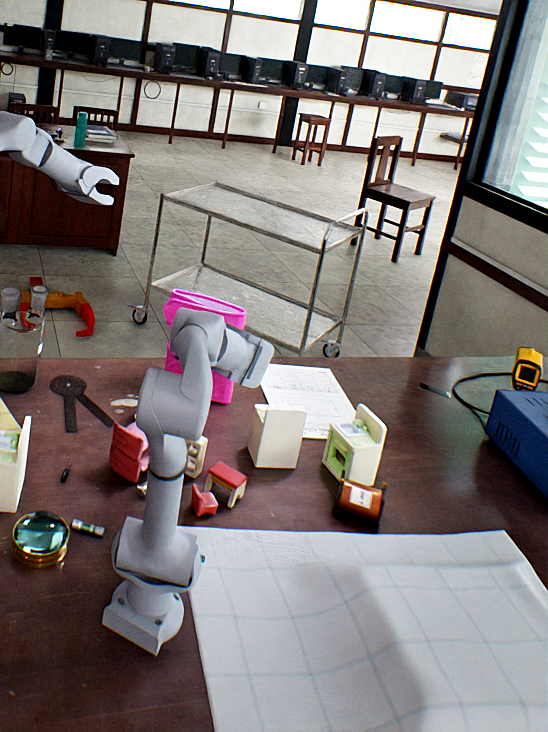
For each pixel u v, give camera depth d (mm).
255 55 9354
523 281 3140
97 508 1174
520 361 1625
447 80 10254
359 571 1064
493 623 1008
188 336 817
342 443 1336
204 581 1057
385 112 10116
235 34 9203
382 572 1069
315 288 3137
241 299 3730
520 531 1278
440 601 1033
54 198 4477
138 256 4780
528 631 1003
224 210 3539
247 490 1275
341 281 4900
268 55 9403
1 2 8322
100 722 831
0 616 949
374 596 1022
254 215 3532
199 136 9418
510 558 1201
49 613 964
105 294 4099
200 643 953
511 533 1269
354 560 1142
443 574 1084
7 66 8532
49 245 4552
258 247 5348
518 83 3473
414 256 5720
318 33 9514
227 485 1225
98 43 8321
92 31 8696
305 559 1128
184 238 5293
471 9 9981
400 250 5823
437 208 7507
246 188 7100
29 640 920
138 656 922
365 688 909
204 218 5872
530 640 988
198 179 7165
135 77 8384
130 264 4616
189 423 729
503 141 3539
